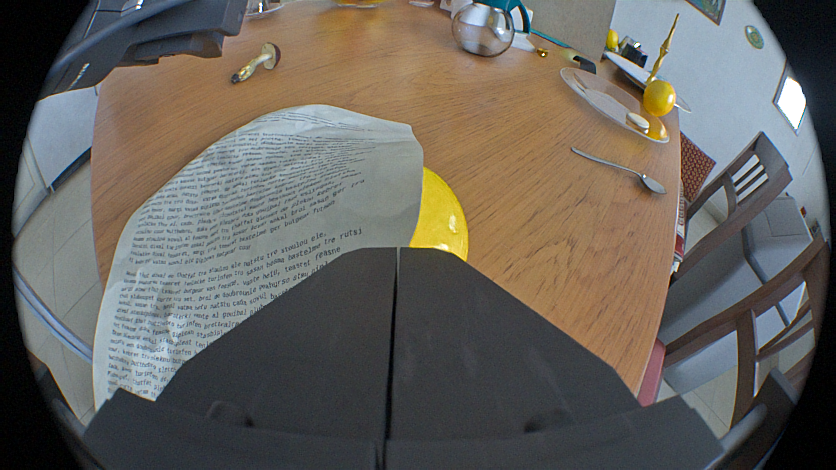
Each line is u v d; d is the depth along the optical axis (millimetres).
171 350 123
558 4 522
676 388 887
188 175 176
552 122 335
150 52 79
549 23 591
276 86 294
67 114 752
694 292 779
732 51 1023
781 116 888
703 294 711
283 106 270
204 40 99
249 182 174
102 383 97
